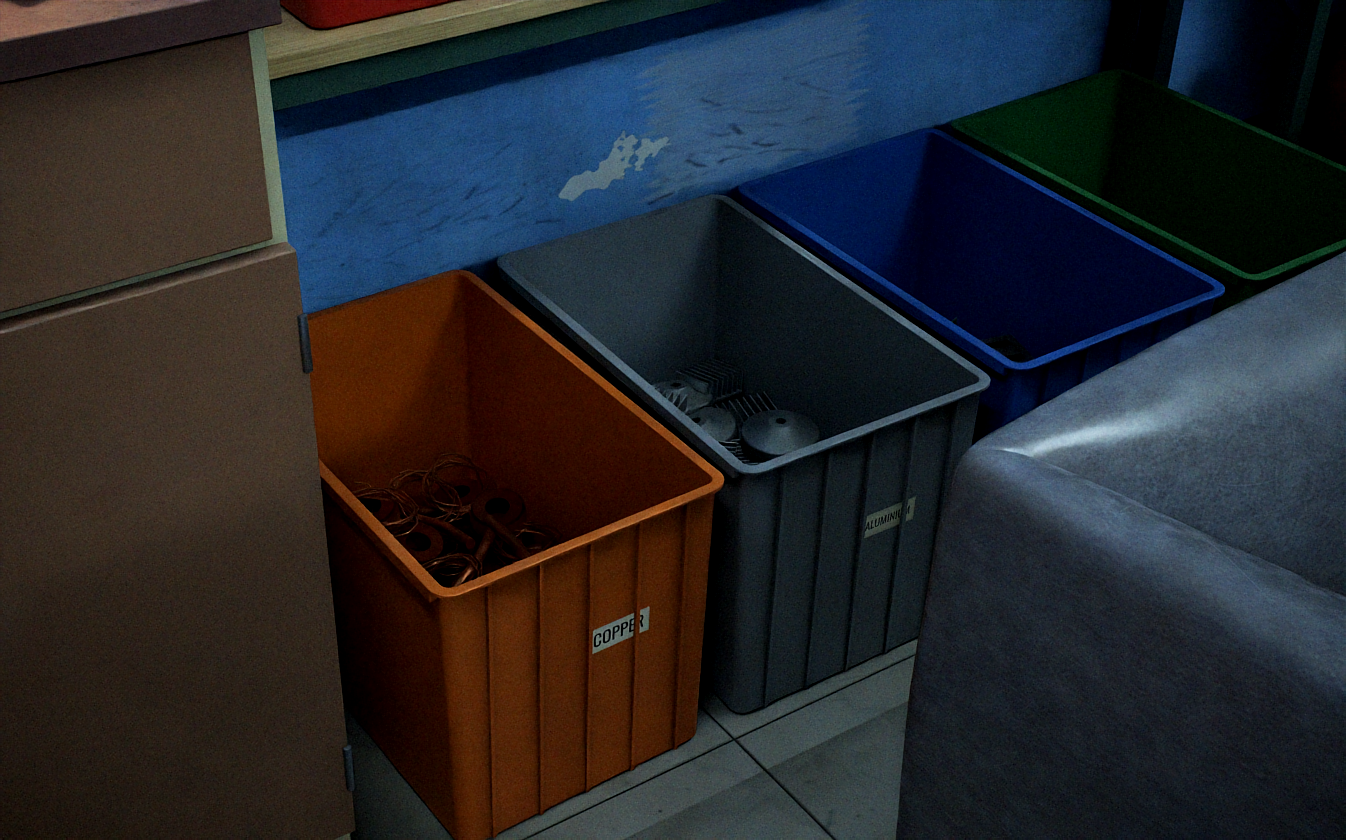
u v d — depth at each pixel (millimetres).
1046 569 1122
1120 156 2644
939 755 1259
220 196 1358
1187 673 1061
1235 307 1295
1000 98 2587
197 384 1420
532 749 1831
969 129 2478
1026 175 2366
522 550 1988
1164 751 1090
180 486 1455
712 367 2317
